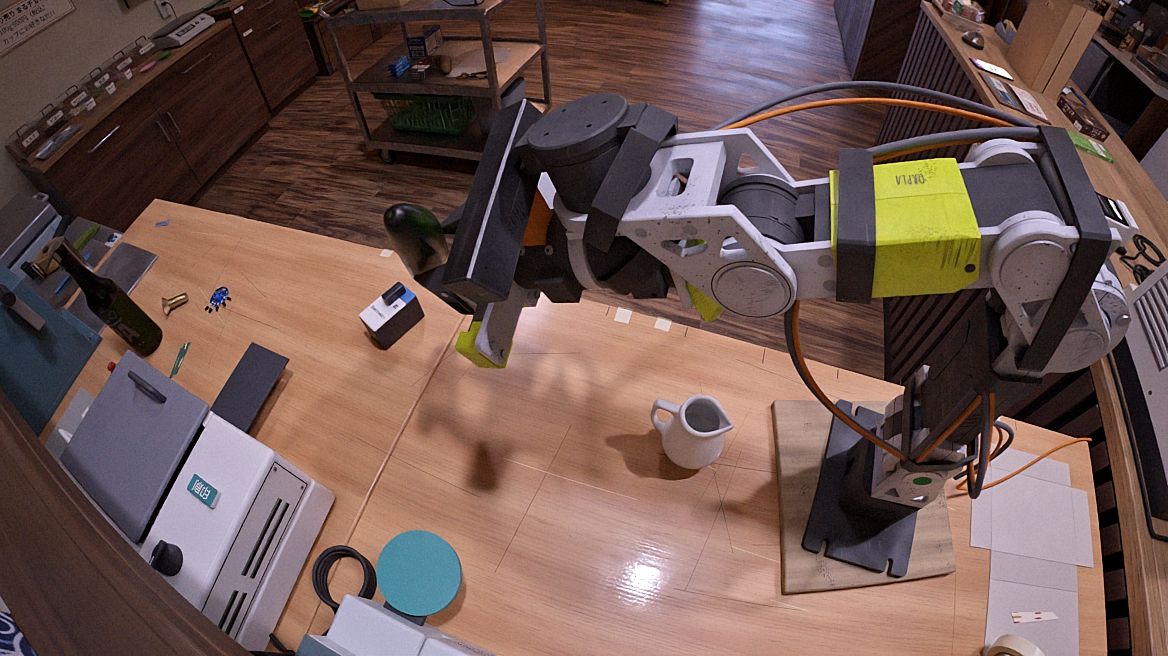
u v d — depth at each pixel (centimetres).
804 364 33.2
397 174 217.9
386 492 50.7
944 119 124.6
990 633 36.6
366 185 215.1
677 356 59.2
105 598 12.6
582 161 24.2
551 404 56.3
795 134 228.4
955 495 46.5
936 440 28.9
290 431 54.8
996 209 17.9
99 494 33.8
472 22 327.5
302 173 226.7
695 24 312.4
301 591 43.9
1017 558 40.7
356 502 50.0
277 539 39.9
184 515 34.2
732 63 274.1
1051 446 48.0
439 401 56.9
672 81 258.2
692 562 45.8
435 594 38.3
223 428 39.3
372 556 46.6
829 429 51.4
